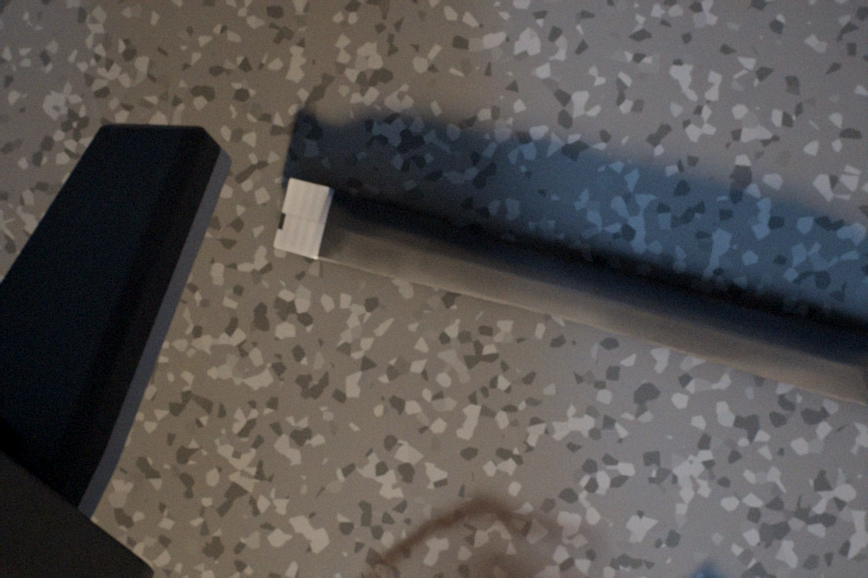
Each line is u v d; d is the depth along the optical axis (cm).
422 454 32.6
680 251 31.3
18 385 26.2
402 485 32.7
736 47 31.0
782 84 30.8
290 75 32.9
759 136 30.9
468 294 31.8
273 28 33.0
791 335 30.3
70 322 26.4
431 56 32.3
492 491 32.3
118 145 28.0
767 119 30.9
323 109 32.8
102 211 27.3
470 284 31.7
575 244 31.8
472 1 32.1
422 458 32.6
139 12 33.6
